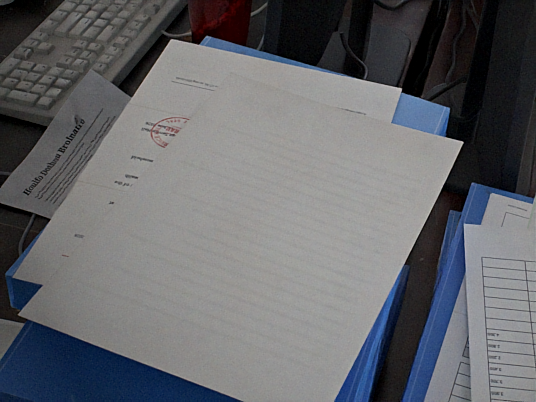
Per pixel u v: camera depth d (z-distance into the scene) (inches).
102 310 26.32
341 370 25.78
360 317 27.18
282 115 33.20
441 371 29.97
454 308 31.88
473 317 31.41
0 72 46.73
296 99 33.92
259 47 51.93
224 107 33.11
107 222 28.64
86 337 25.60
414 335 39.13
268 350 25.97
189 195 29.89
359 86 35.09
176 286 27.25
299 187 30.76
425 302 40.47
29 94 45.57
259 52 36.02
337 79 35.24
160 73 34.26
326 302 27.45
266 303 27.17
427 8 56.91
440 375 29.86
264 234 29.10
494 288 32.45
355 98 34.55
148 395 26.39
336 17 44.83
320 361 25.92
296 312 27.06
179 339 25.91
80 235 28.33
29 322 27.69
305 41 41.14
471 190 36.30
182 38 51.80
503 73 35.98
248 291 27.42
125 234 28.40
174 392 26.55
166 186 30.05
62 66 47.63
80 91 45.75
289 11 38.54
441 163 32.15
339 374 25.68
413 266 41.87
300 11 39.41
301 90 34.53
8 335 35.81
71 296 26.53
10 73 46.96
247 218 29.50
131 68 49.07
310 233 29.36
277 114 33.21
